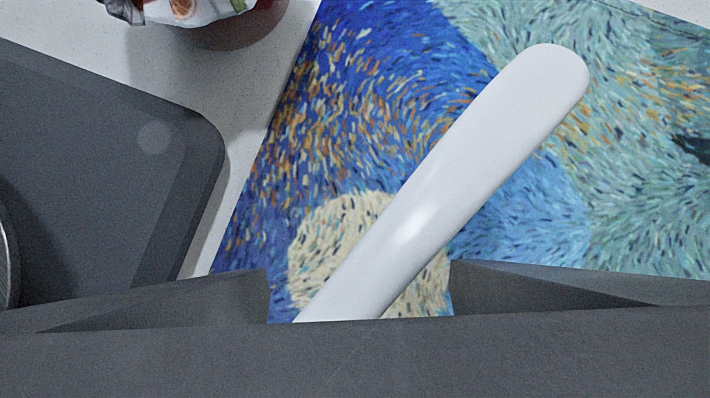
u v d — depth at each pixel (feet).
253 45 0.830
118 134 0.704
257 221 0.801
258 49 0.829
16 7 0.835
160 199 0.696
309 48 0.825
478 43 0.825
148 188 0.698
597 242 0.798
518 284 0.240
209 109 0.821
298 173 0.807
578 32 0.829
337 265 0.795
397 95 0.818
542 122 0.435
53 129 0.705
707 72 0.823
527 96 0.445
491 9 0.832
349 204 0.803
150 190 0.697
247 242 0.798
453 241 0.798
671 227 0.800
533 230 0.799
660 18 0.831
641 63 0.823
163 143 0.703
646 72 0.822
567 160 0.808
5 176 0.699
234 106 0.821
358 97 0.818
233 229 0.800
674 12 0.835
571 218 0.800
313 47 0.825
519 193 0.804
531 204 0.803
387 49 0.824
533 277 0.220
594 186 0.804
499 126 0.427
